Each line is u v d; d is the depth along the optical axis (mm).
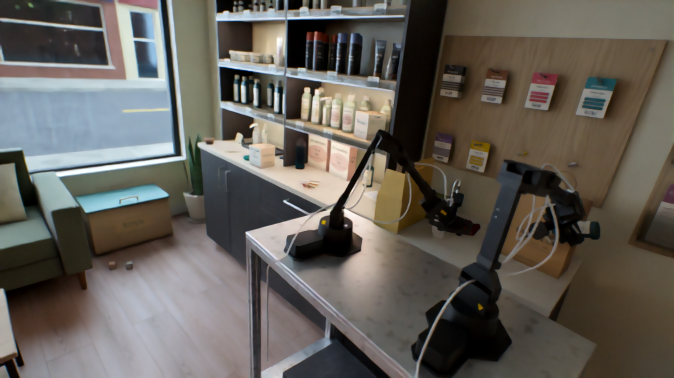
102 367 1726
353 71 1725
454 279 1117
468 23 1500
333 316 948
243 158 2244
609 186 1269
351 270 1116
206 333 1988
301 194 1814
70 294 2194
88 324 1977
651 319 1278
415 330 887
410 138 1673
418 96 1607
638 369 1341
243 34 2528
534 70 1351
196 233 3043
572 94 1283
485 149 1517
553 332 922
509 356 831
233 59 2436
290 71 1948
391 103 1852
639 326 1308
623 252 1293
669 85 1111
